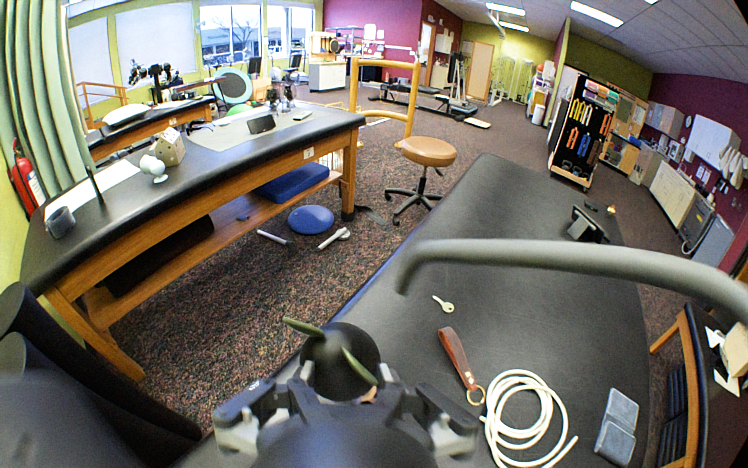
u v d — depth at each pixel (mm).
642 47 2528
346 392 206
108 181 808
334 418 113
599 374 318
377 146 3155
